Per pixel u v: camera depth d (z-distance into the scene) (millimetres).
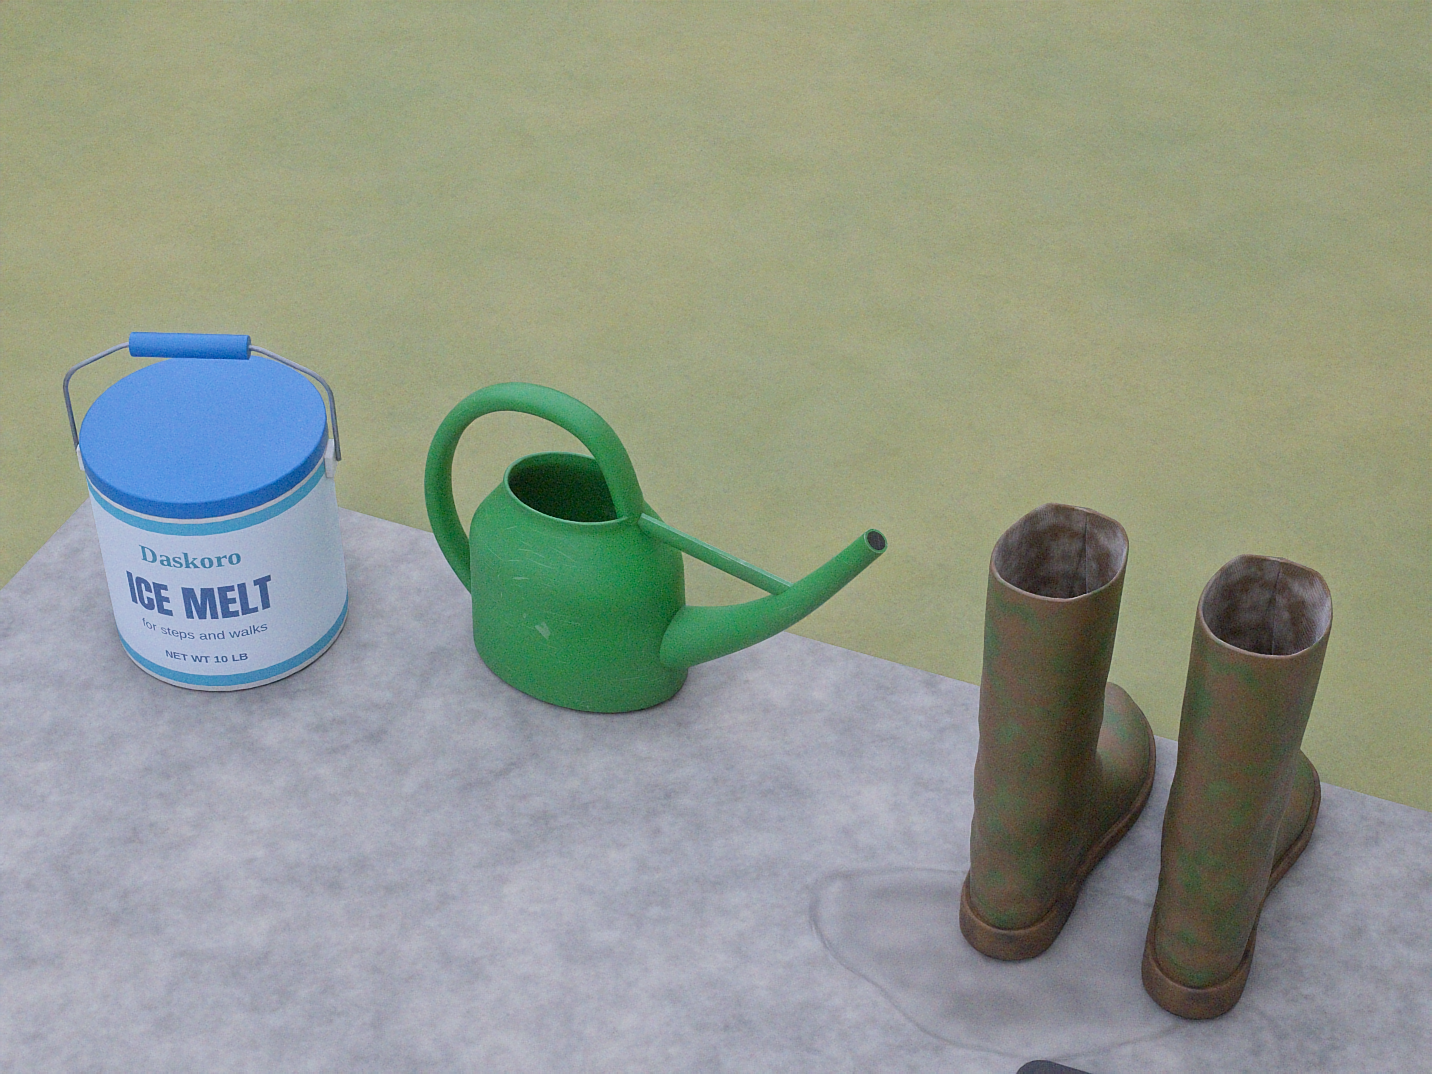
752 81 2762
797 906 1854
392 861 1886
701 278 2474
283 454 1935
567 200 2580
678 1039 1760
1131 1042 1759
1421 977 1804
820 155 2647
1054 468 2249
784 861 1887
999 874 1762
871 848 1898
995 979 1802
